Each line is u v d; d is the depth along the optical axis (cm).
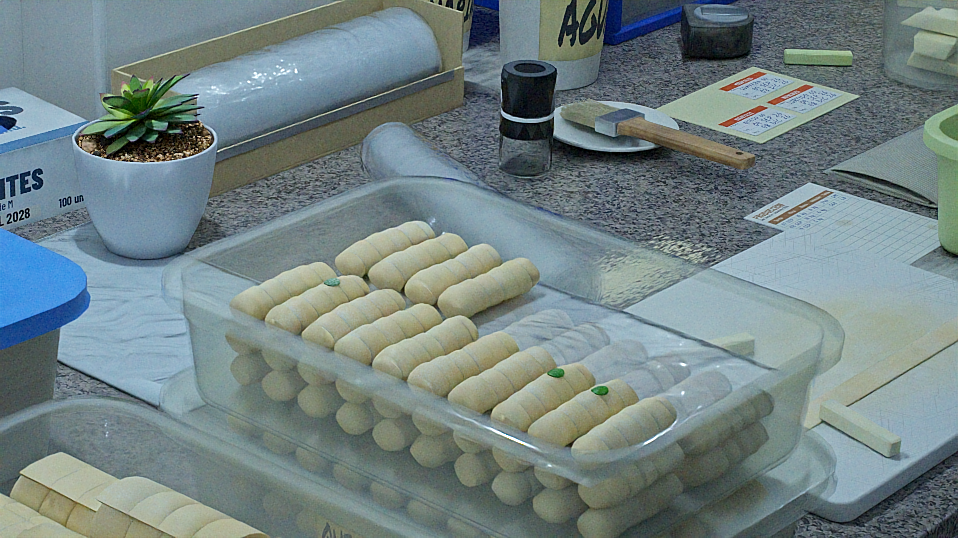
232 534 127.2
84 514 137.4
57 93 207.8
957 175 191.7
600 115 215.8
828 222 200.7
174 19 208.0
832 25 248.6
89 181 184.8
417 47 219.4
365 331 142.9
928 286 186.1
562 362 147.6
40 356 153.3
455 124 218.5
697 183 207.7
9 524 134.7
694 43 236.3
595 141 215.1
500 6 227.8
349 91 213.4
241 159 202.1
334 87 211.8
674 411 136.8
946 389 170.1
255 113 205.1
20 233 192.6
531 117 204.8
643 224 199.0
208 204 199.4
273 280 149.3
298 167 207.6
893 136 219.9
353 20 223.1
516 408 135.4
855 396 168.1
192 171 184.5
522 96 204.0
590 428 135.8
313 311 146.8
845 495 155.7
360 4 223.2
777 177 209.7
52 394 156.4
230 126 203.1
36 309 149.8
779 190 206.9
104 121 186.5
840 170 210.2
